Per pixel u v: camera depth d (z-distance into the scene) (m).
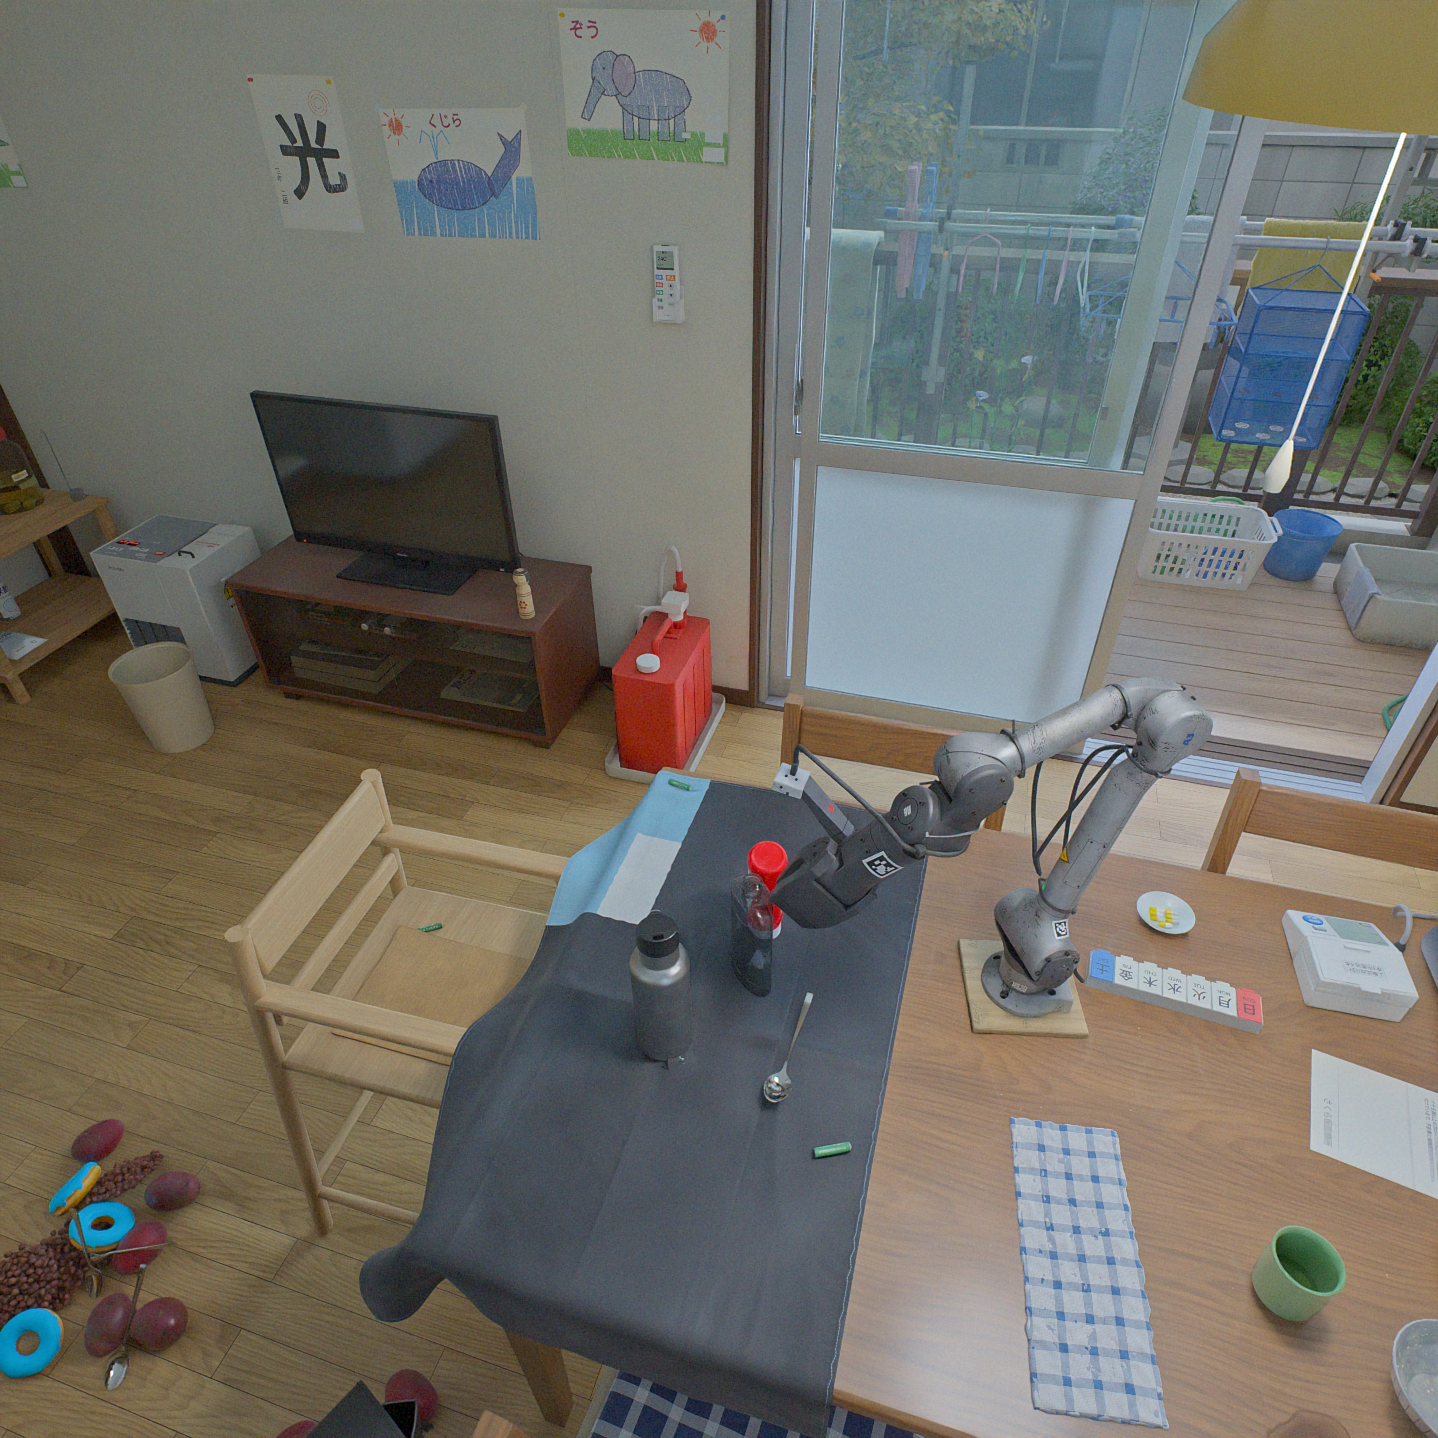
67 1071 1.986
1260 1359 0.942
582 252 2.284
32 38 2.371
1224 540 3.375
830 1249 1.027
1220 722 2.878
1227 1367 0.937
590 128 2.114
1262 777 2.671
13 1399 1.523
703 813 1.572
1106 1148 1.109
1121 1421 0.901
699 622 2.727
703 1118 1.148
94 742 2.862
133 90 2.374
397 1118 1.895
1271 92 0.497
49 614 3.226
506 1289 1.006
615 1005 1.273
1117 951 1.340
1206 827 2.521
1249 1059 1.204
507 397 2.576
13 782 2.720
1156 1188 1.076
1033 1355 0.944
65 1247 1.666
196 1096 1.938
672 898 1.426
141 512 3.254
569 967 1.325
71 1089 1.954
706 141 2.059
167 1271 1.673
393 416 2.451
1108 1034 1.235
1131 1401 0.910
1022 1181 1.081
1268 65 0.499
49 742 2.864
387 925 1.622
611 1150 1.118
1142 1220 1.049
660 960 1.101
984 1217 1.053
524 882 2.393
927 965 1.325
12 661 3.000
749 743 2.823
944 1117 1.147
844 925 1.382
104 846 2.511
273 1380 1.539
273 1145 1.854
